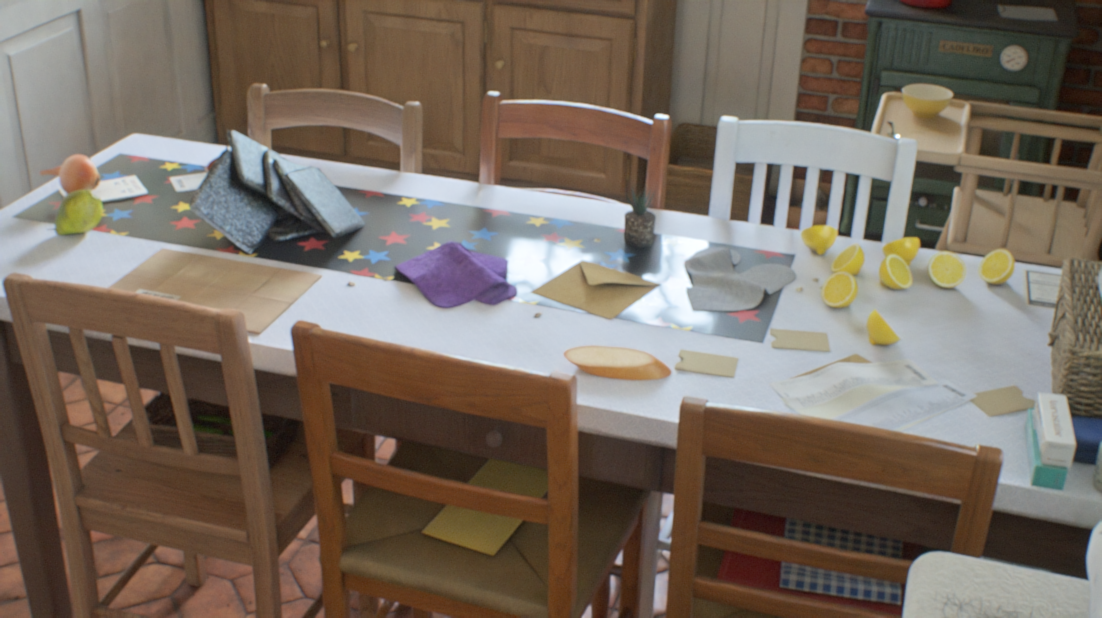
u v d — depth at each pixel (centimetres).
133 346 215.4
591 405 186.5
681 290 218.7
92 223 230.5
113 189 248.6
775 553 178.7
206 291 213.5
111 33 399.2
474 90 421.8
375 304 211.9
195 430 234.0
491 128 255.1
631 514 219.3
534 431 196.0
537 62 411.3
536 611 198.3
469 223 240.2
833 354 201.3
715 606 199.9
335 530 204.4
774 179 454.2
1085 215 300.1
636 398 188.7
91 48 390.7
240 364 191.8
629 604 236.6
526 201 249.7
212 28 443.1
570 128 254.8
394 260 226.0
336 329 204.4
